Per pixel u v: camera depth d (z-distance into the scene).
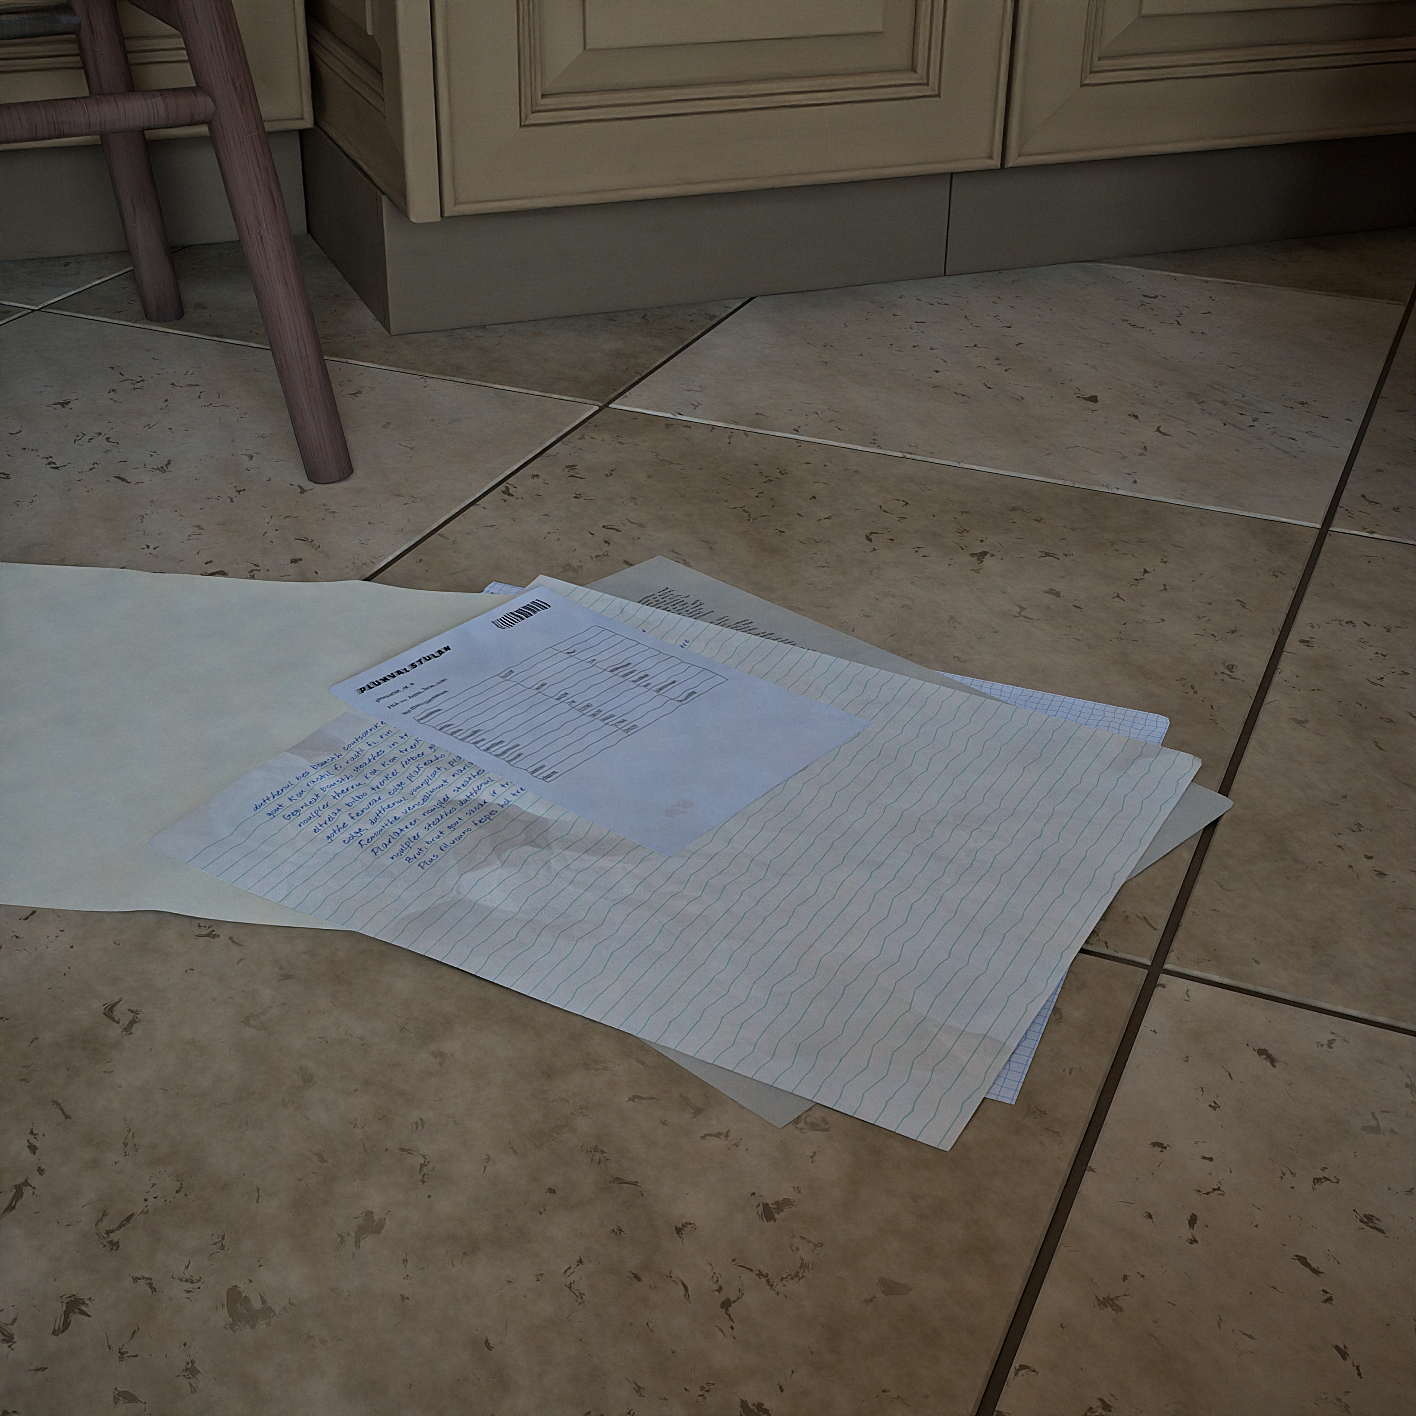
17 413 1.252
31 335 1.385
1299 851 0.834
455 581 1.049
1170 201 1.590
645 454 1.210
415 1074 0.698
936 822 0.845
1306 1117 0.686
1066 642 1.000
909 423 1.264
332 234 1.527
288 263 1.107
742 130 1.345
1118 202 1.572
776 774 0.876
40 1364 0.581
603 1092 0.691
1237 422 1.276
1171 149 1.476
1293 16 1.474
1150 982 0.756
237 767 0.869
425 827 0.831
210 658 0.965
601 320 1.435
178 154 1.546
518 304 1.420
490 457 1.202
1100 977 0.755
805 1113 0.684
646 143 1.324
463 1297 0.607
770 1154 0.665
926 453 1.220
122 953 0.757
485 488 1.161
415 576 1.054
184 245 1.579
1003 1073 0.703
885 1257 0.625
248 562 1.065
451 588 1.042
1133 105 1.452
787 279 1.492
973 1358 0.589
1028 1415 0.571
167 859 0.809
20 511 1.119
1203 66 1.458
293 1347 0.588
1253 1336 0.599
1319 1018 0.735
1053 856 0.823
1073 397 1.312
